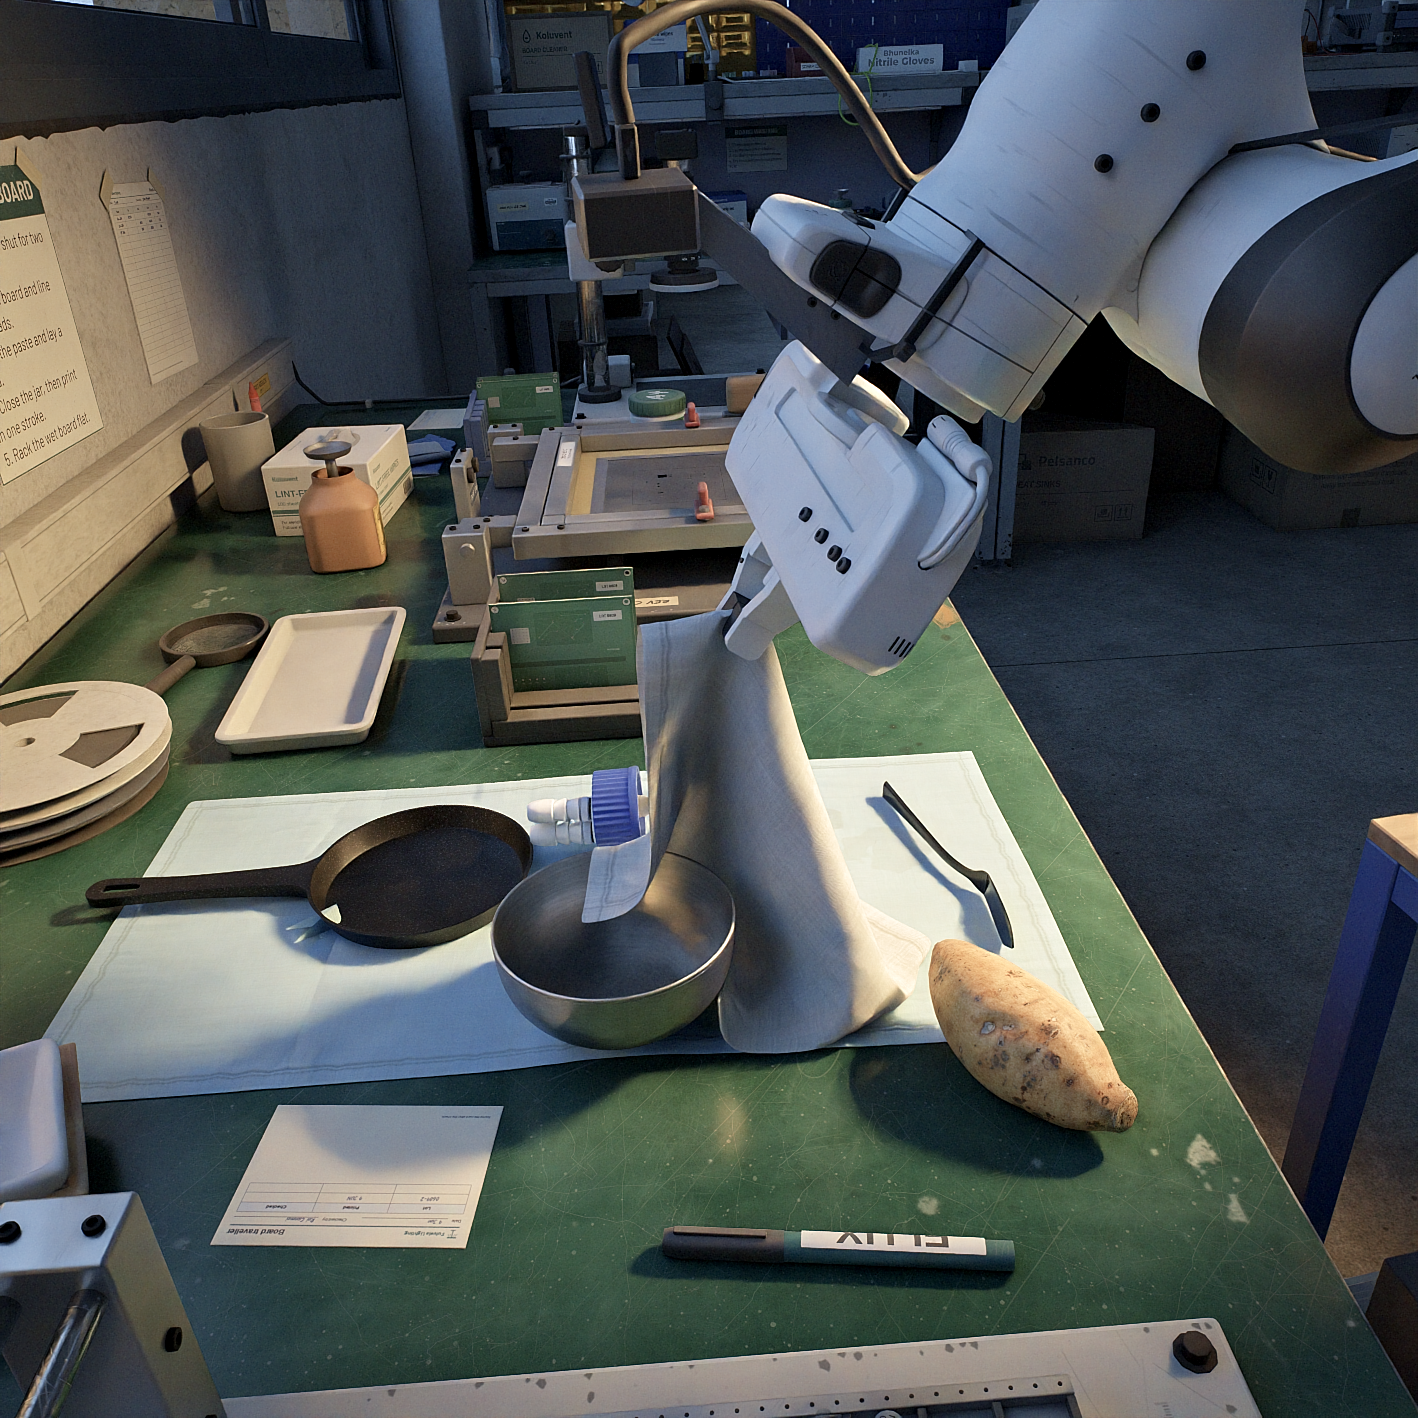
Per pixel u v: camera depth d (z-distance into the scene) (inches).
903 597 17.07
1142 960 24.04
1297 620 108.08
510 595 35.03
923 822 28.67
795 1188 19.51
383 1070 22.19
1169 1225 18.60
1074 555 124.32
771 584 20.01
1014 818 28.71
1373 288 14.72
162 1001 24.13
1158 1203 18.96
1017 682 99.66
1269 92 17.26
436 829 29.13
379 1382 16.88
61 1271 12.97
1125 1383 15.85
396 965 24.82
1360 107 130.52
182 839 29.35
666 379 68.48
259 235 66.65
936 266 17.09
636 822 26.55
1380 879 33.88
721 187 130.54
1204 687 97.51
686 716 21.98
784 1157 20.07
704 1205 19.29
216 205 60.36
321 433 51.84
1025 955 24.28
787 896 22.18
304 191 75.83
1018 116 16.69
